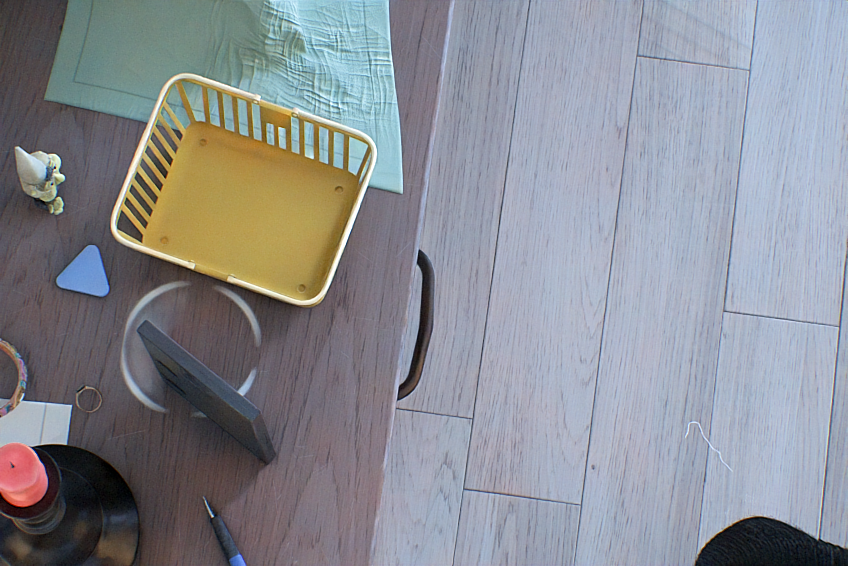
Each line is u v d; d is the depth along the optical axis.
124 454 1.764
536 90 2.627
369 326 1.788
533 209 2.592
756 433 2.529
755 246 2.581
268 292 1.710
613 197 2.596
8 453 1.450
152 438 1.767
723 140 2.612
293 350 1.783
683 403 2.537
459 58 2.636
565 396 2.540
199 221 1.805
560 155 2.608
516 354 2.551
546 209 2.592
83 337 1.786
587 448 2.526
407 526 2.504
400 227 1.808
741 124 2.616
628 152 2.608
